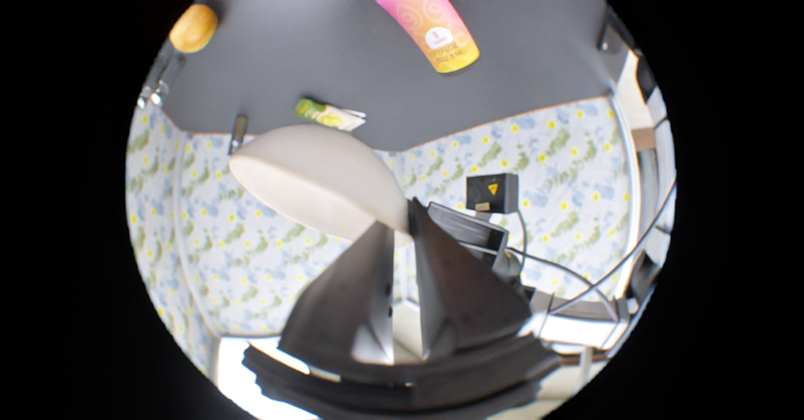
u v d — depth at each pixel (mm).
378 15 127
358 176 55
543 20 73
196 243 191
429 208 112
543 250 312
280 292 382
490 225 117
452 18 80
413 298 703
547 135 317
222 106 191
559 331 64
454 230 118
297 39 135
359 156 63
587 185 222
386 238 57
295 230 475
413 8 74
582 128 222
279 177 111
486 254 125
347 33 151
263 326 279
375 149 733
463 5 103
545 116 313
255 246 364
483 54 189
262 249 380
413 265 717
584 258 198
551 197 312
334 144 58
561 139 282
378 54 204
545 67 167
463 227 121
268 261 385
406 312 913
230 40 66
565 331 56
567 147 270
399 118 446
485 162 481
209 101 148
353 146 65
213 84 117
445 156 606
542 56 144
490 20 116
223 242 279
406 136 592
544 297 121
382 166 74
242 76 151
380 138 599
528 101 300
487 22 121
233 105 211
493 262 114
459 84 285
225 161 316
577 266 210
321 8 97
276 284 382
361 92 308
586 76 121
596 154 193
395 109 394
